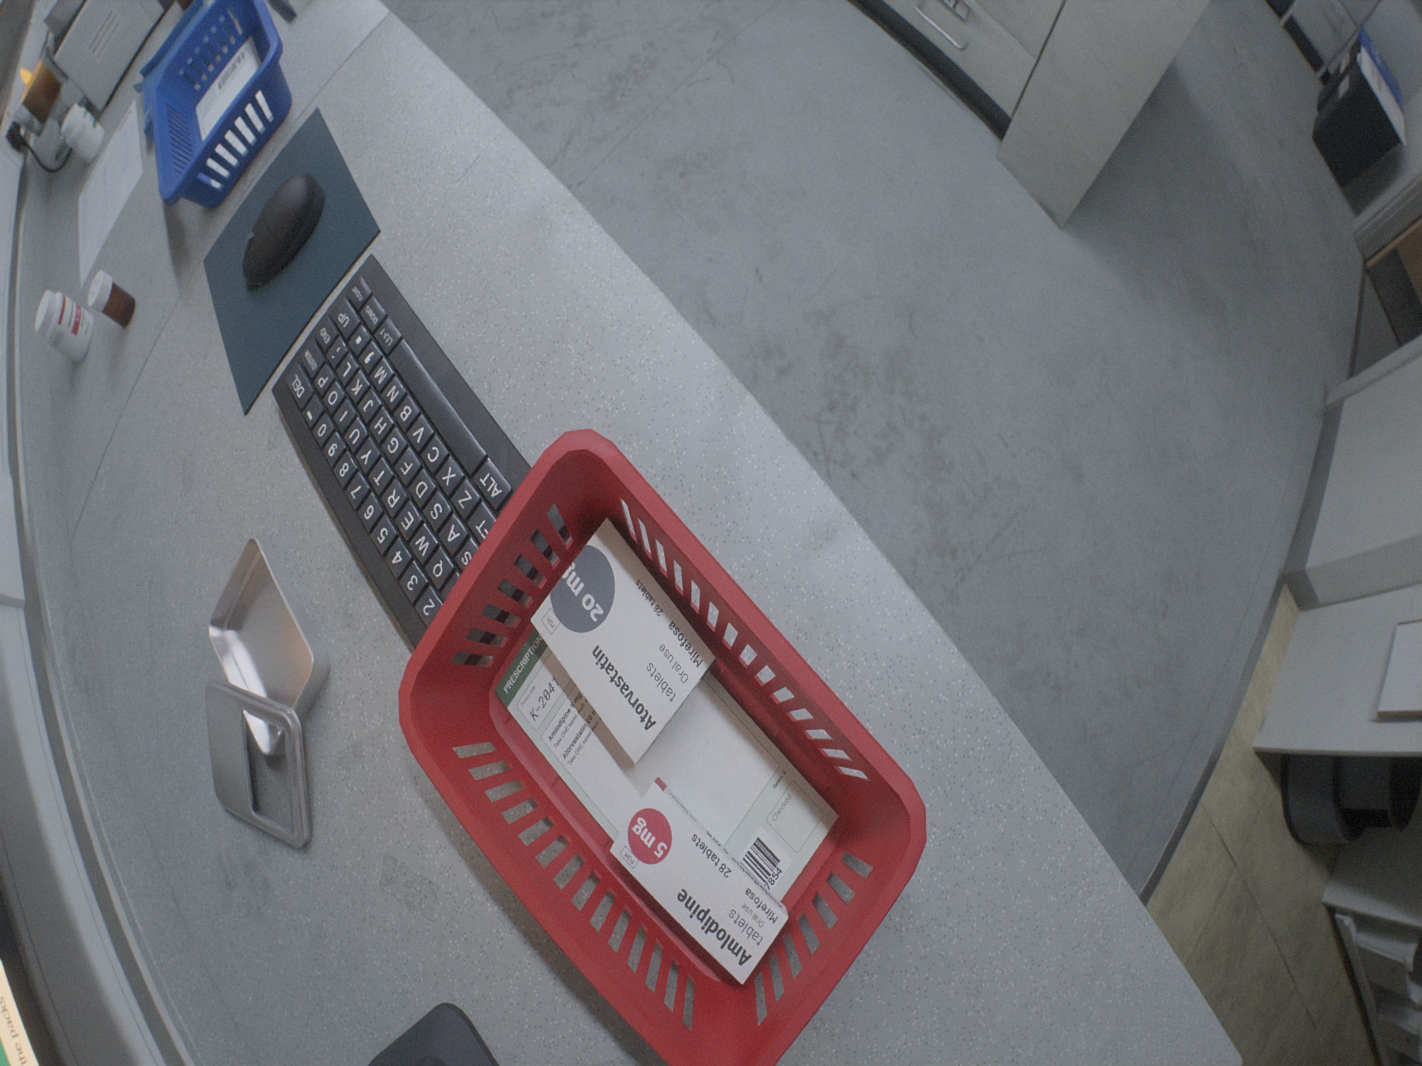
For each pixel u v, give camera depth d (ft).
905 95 4.857
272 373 1.328
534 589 1.193
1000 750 1.222
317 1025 1.120
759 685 1.201
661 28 4.954
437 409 1.264
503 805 1.055
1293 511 4.397
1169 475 4.424
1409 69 3.365
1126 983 1.144
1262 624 4.252
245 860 1.169
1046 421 4.467
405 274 1.361
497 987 1.154
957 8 4.024
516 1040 1.138
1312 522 4.110
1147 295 4.639
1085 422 4.471
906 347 4.530
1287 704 3.878
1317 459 4.397
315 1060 1.105
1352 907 3.380
